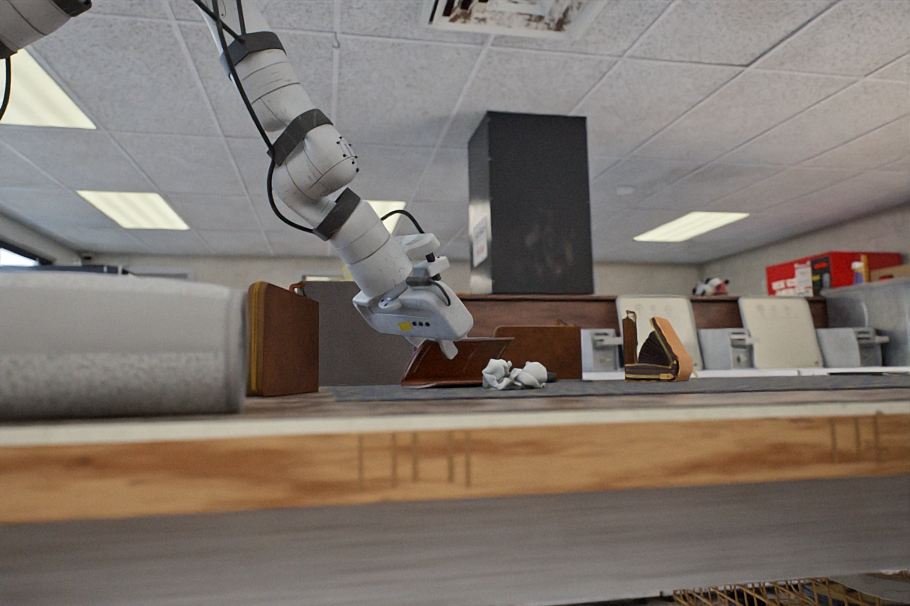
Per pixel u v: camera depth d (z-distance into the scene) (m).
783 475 0.385
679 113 3.405
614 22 2.506
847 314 3.418
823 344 3.378
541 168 3.333
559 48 2.700
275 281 7.180
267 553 0.429
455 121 3.461
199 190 4.651
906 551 0.521
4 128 3.450
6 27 0.684
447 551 0.451
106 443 0.317
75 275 0.367
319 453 0.335
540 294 3.297
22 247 5.570
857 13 2.471
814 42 2.686
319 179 0.746
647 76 2.968
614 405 0.395
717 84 3.067
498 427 0.355
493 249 3.230
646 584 0.476
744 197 5.091
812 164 4.303
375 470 0.340
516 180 3.299
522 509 0.465
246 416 0.349
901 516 0.524
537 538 0.465
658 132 3.663
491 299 3.249
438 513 0.453
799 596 0.887
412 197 4.918
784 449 0.387
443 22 2.444
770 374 2.741
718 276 7.839
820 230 6.230
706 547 0.488
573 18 2.397
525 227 3.278
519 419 0.360
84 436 0.317
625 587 0.473
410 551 0.446
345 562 0.437
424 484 0.344
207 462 0.324
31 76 2.868
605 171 4.360
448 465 0.347
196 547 0.421
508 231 3.258
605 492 0.478
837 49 2.749
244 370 0.431
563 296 3.282
